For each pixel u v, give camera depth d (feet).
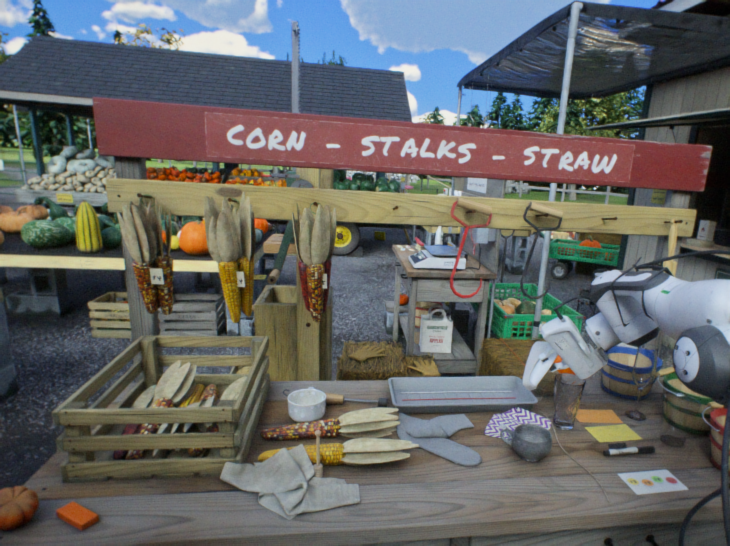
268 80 24.816
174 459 3.341
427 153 4.531
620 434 4.317
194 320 14.498
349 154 4.423
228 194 4.348
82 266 12.471
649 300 3.043
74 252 12.549
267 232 17.893
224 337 4.572
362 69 27.208
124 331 13.195
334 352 13.278
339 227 26.344
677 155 4.931
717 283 2.584
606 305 3.623
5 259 12.148
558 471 3.724
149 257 4.205
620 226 5.032
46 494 3.128
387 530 3.048
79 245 12.440
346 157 4.425
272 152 4.314
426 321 11.520
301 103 23.599
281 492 3.236
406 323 13.732
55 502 3.064
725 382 2.229
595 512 3.290
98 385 3.626
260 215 4.438
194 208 4.332
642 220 5.054
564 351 4.086
